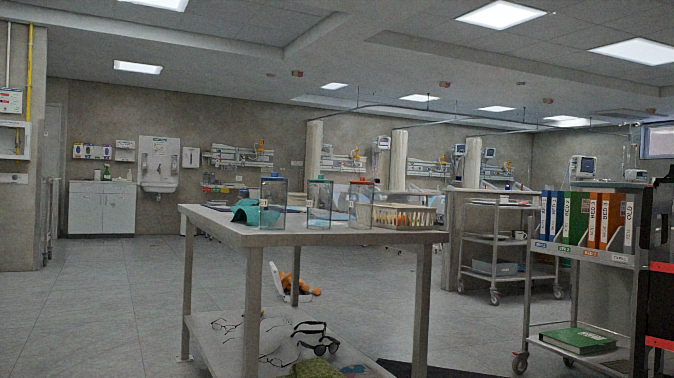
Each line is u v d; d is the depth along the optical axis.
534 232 2.621
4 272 4.560
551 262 4.769
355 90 7.975
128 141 7.634
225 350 2.086
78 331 2.985
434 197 9.672
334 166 9.158
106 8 4.500
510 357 2.864
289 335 2.325
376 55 5.169
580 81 6.027
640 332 1.449
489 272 4.278
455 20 4.389
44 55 4.662
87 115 7.375
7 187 4.566
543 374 2.622
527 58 5.572
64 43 5.245
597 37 4.708
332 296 4.185
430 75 5.995
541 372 2.649
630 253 2.158
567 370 2.696
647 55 5.232
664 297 1.409
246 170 8.481
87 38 5.005
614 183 2.694
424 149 10.123
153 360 2.575
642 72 5.979
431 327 3.399
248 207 1.868
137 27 4.894
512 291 4.717
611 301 2.702
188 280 2.590
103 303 3.642
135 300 3.768
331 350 2.097
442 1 3.966
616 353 2.424
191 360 2.589
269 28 4.874
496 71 5.640
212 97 8.184
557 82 6.070
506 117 10.240
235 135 8.376
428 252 1.702
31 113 4.631
